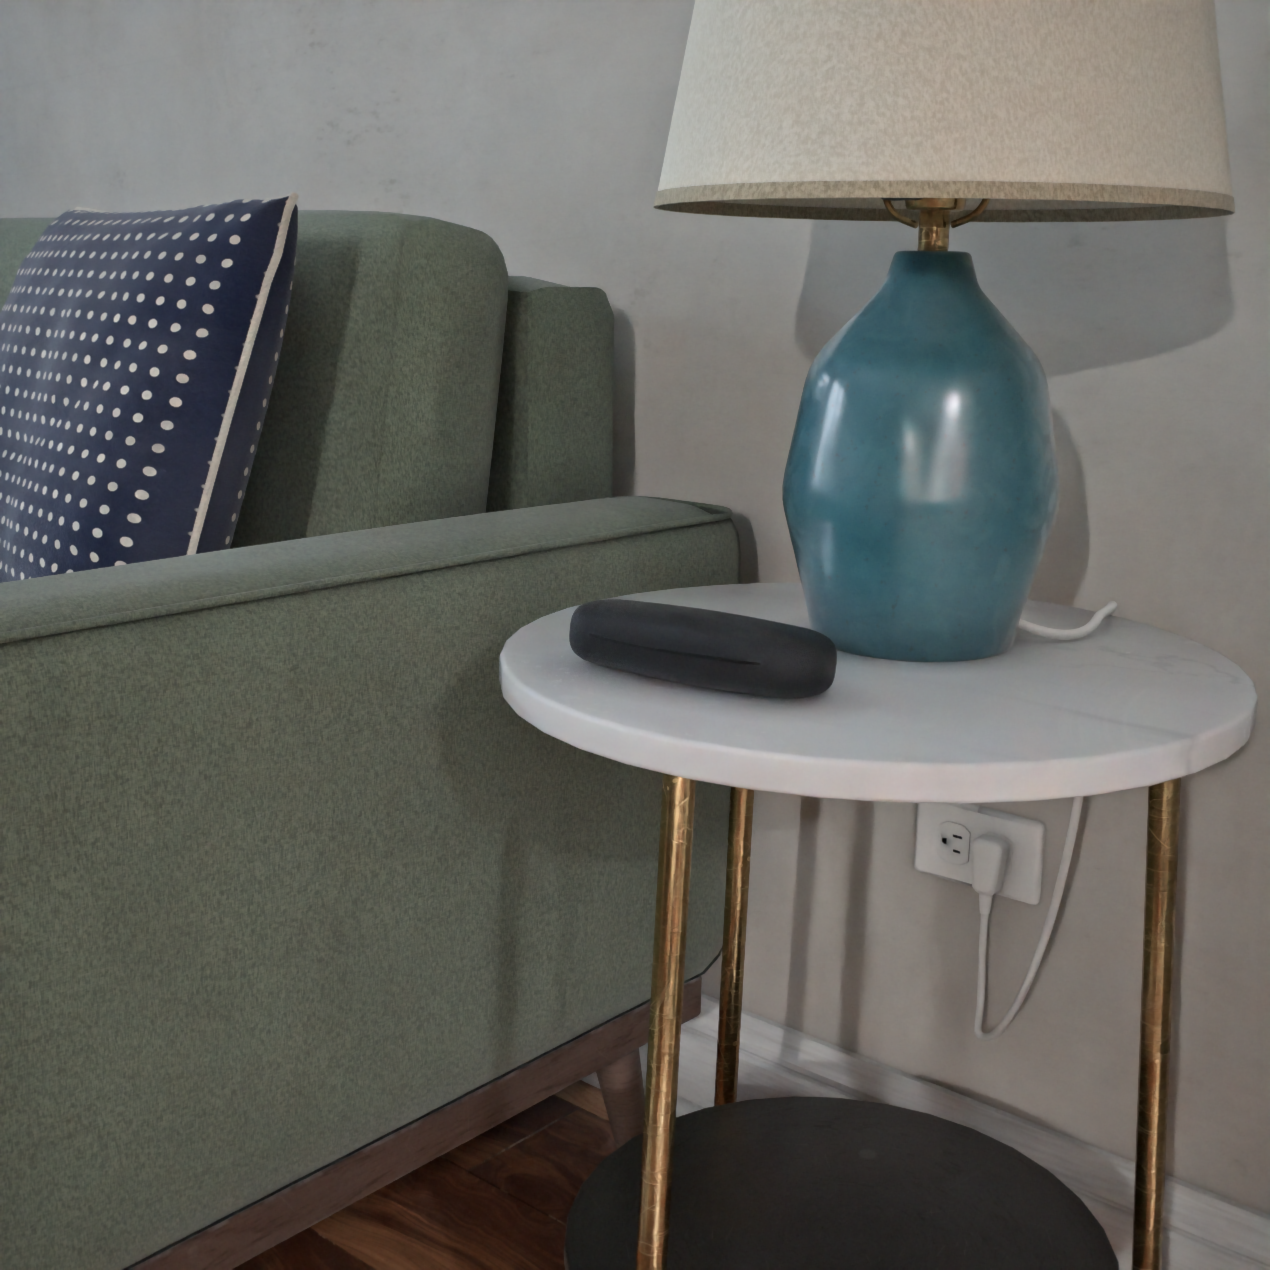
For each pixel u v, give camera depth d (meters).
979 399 0.869
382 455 1.210
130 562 1.095
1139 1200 0.973
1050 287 1.149
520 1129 1.490
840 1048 1.392
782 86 0.788
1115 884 1.192
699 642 0.821
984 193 0.753
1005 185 0.753
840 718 0.793
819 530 0.909
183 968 0.928
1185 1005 1.170
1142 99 0.771
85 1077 0.888
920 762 0.723
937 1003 1.318
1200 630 1.117
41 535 1.131
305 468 1.248
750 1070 1.450
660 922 0.820
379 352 1.206
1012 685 0.863
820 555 0.917
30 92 2.019
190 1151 0.954
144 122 1.865
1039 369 0.904
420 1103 1.107
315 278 1.241
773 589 1.118
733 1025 1.178
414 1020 1.083
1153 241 1.094
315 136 1.664
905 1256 1.003
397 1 1.550
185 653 0.898
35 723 0.831
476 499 1.262
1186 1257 1.188
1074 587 1.175
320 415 1.237
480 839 1.104
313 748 0.976
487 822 1.107
